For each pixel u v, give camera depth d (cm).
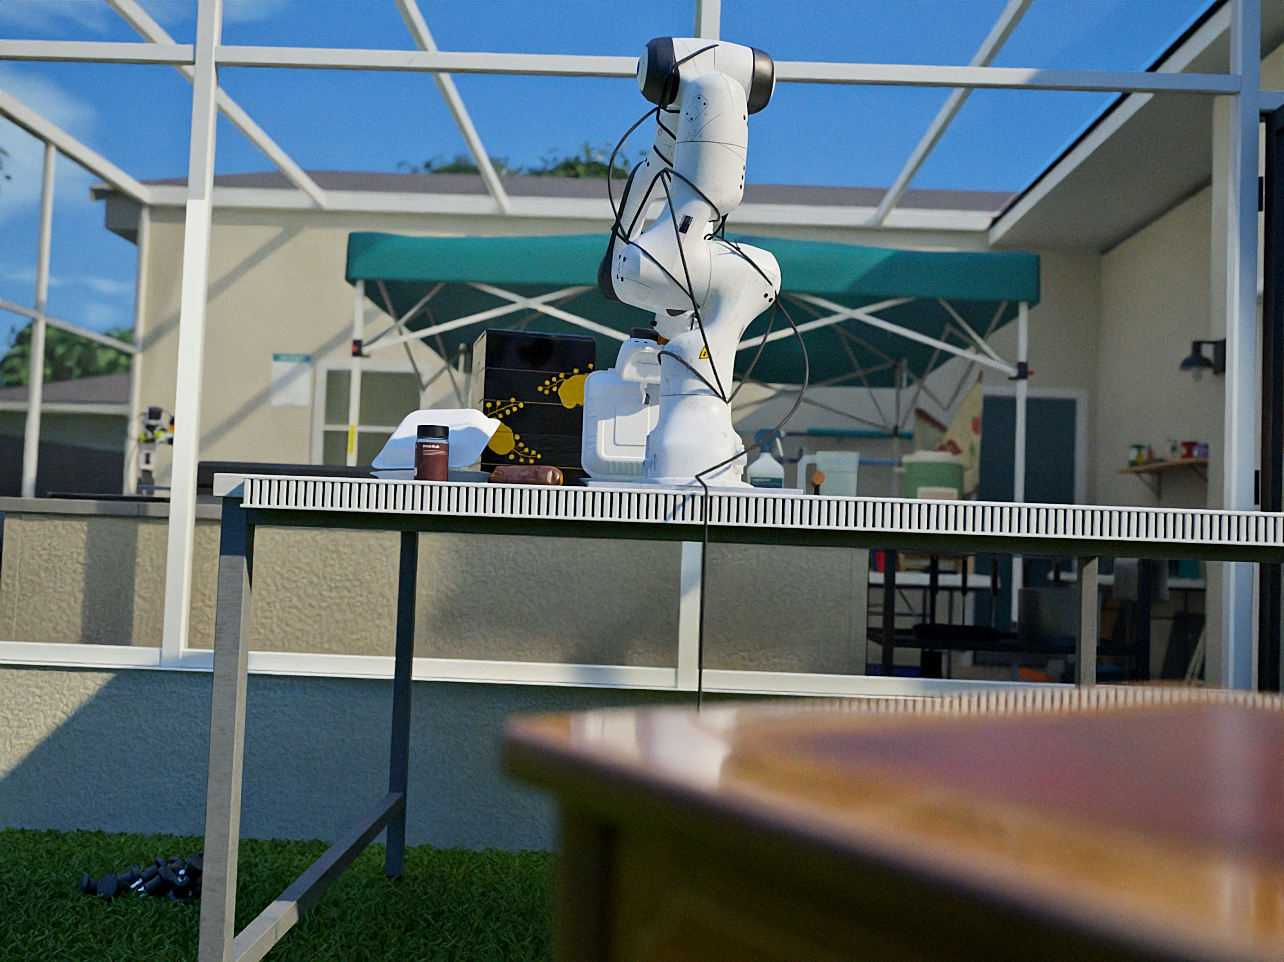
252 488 170.9
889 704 60.4
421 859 314.5
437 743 328.2
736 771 41.0
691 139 184.0
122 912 260.9
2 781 330.2
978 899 29.4
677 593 345.7
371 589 347.6
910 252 545.2
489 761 327.7
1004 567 927.8
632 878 45.2
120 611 348.9
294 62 341.3
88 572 349.6
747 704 326.9
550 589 346.5
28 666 331.6
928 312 698.3
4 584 350.0
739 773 40.7
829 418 935.5
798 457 934.6
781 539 173.4
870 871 32.3
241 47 341.8
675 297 186.3
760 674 330.2
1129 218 845.9
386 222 950.4
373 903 272.9
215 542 349.3
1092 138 708.9
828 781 39.9
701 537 173.6
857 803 36.6
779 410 936.7
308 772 328.6
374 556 348.1
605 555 346.7
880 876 32.0
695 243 185.0
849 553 345.2
